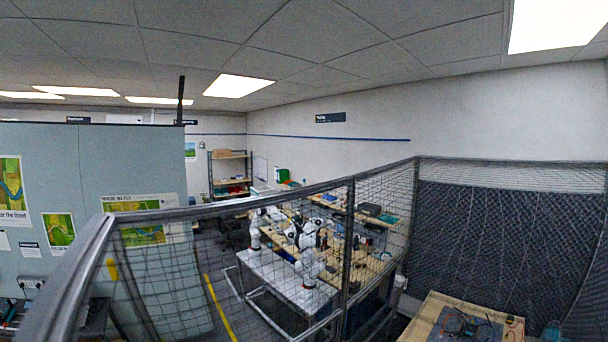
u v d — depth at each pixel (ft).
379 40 3.224
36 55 1.789
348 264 3.321
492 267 3.372
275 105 12.612
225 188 14.996
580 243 1.681
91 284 0.508
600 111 1.720
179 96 4.936
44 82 3.219
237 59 4.137
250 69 4.931
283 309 6.131
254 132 15.601
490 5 1.677
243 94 8.294
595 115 1.831
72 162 2.794
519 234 3.037
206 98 9.176
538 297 2.065
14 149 1.632
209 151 14.734
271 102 11.207
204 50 3.463
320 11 2.404
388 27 2.725
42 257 1.678
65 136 2.703
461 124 4.726
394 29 2.767
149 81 5.213
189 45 3.145
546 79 2.833
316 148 9.664
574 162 2.177
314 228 4.762
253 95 8.812
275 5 2.244
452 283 4.145
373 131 7.175
